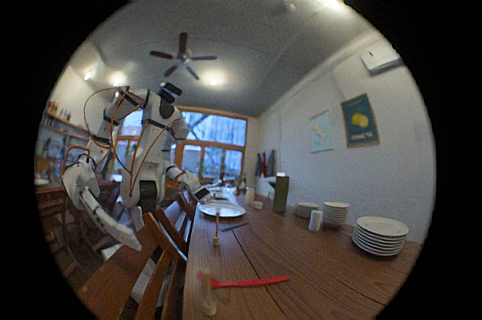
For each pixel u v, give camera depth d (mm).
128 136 3235
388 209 553
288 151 2684
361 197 978
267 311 110
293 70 1797
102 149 322
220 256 285
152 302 131
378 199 723
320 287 140
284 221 610
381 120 638
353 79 872
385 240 128
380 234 149
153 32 758
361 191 990
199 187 673
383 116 591
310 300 113
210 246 331
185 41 1035
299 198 2188
